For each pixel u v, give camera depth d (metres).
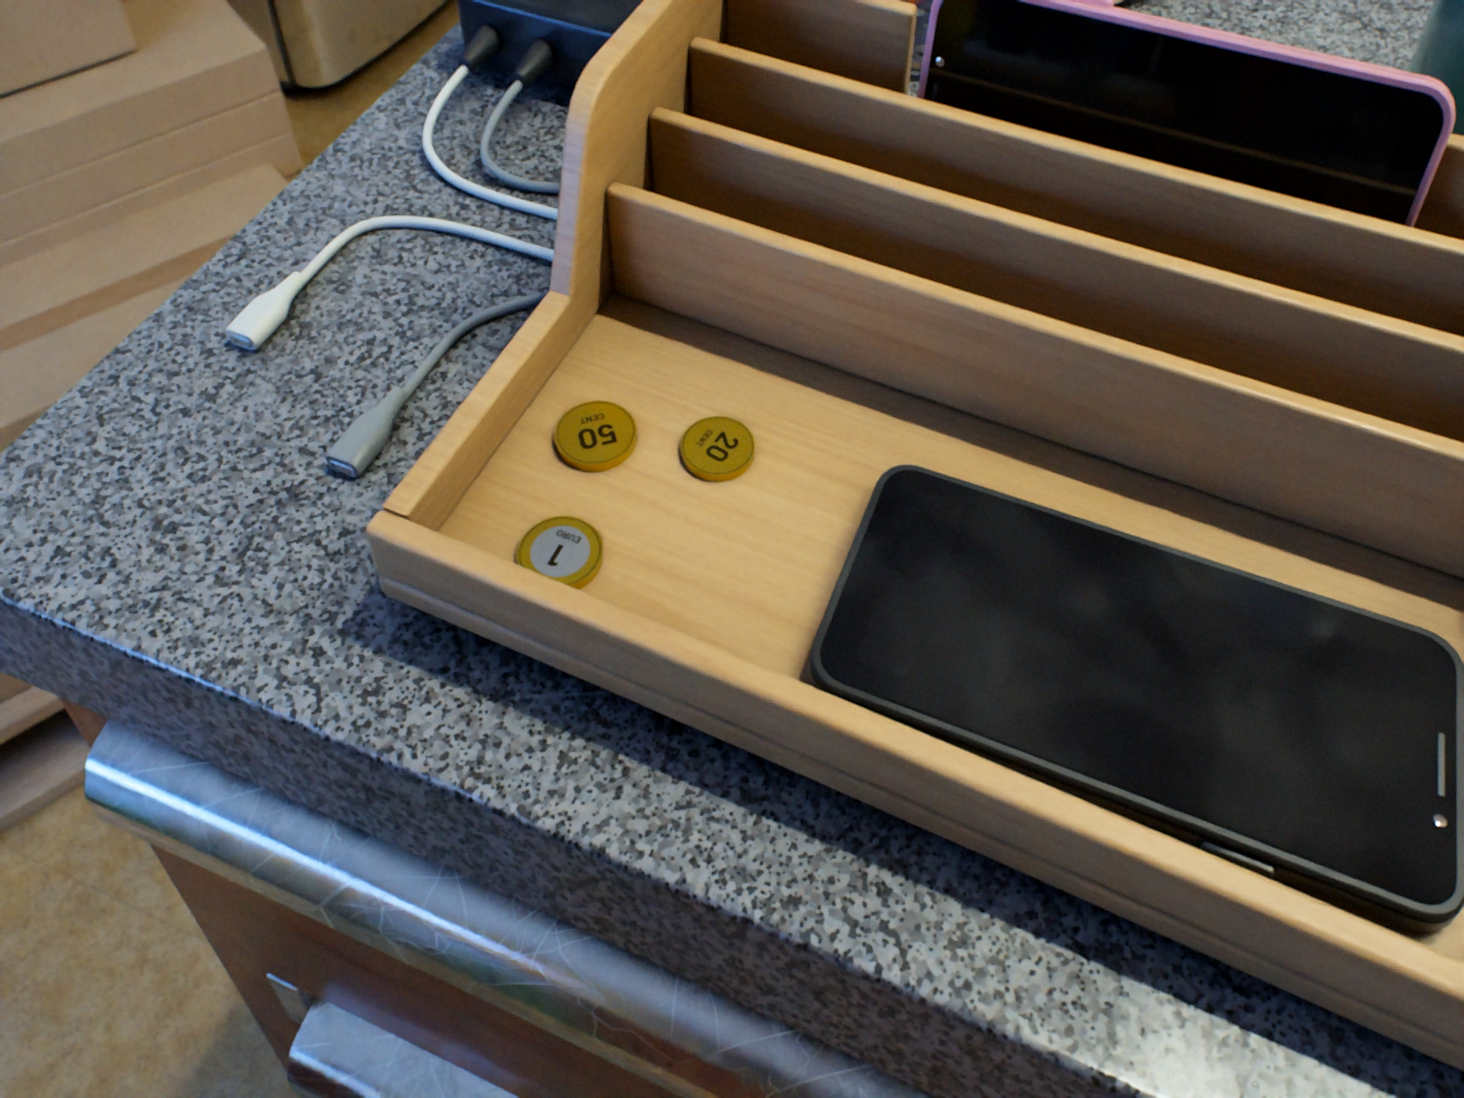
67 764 1.343
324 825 0.366
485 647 0.331
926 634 0.308
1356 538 0.338
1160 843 0.266
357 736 0.314
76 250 1.279
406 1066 0.504
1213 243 0.369
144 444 0.377
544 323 0.365
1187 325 0.354
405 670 0.326
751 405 0.369
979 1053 0.278
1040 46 0.378
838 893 0.288
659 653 0.294
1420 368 0.334
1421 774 0.287
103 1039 1.186
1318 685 0.301
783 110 0.402
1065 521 0.332
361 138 0.479
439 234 0.442
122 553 0.351
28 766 1.341
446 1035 0.463
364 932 0.364
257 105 1.340
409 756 0.310
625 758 0.310
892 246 0.379
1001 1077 0.280
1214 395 0.329
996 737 0.290
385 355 0.402
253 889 0.379
